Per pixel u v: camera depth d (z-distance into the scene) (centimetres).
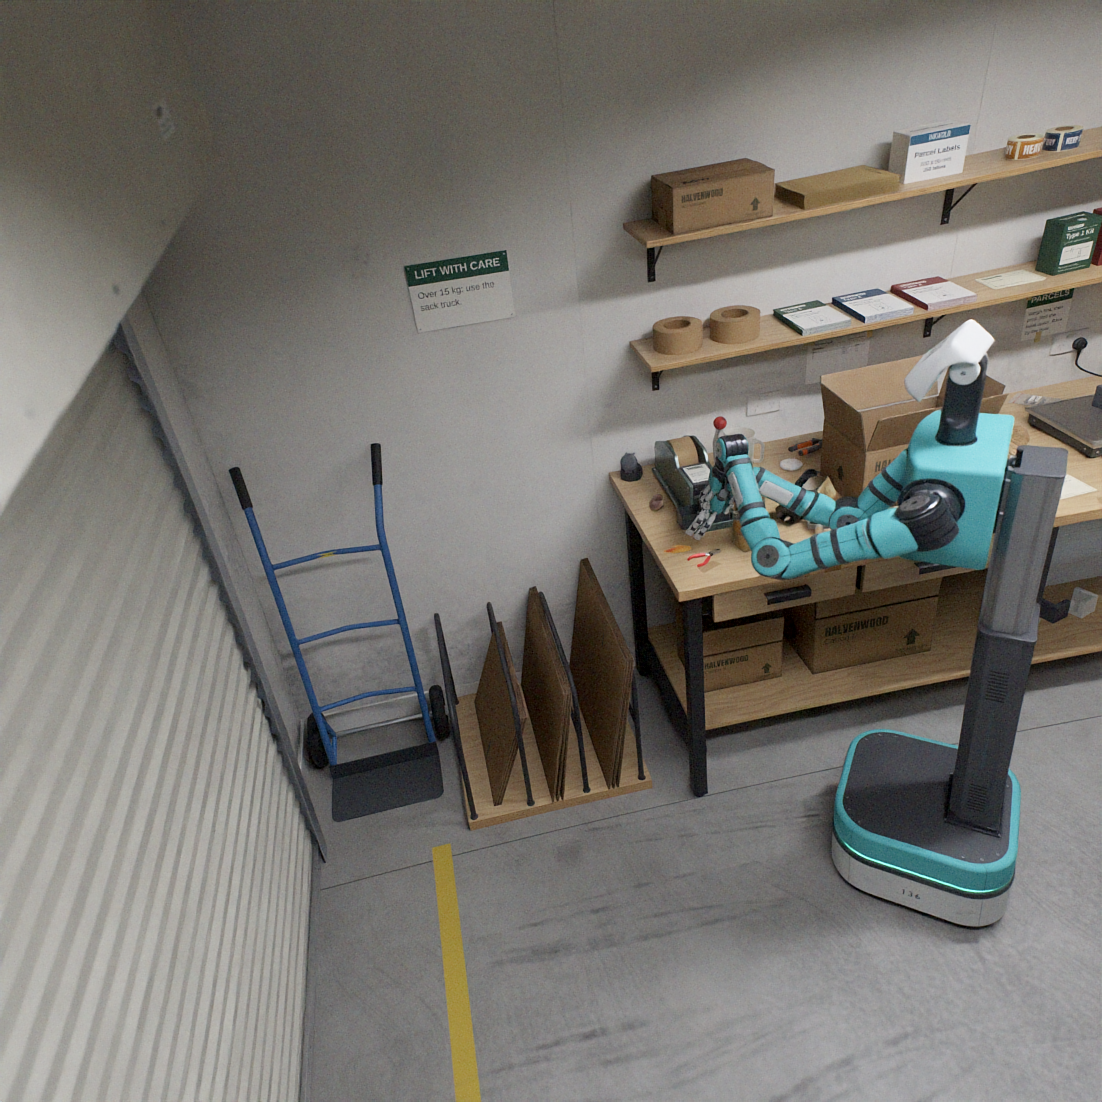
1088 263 285.1
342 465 287.8
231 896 204.4
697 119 255.6
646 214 265.7
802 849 277.4
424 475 295.1
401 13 230.0
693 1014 240.0
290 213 247.5
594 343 282.9
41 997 120.6
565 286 271.8
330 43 230.3
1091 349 320.3
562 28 238.2
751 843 280.8
